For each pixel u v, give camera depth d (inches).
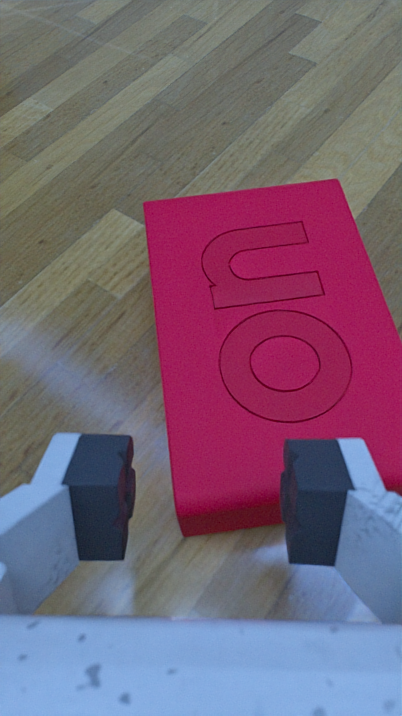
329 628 2.16
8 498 3.27
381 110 9.55
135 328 7.32
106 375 6.95
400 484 5.07
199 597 5.54
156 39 10.98
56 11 11.65
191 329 5.95
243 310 6.06
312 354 5.73
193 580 5.63
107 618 2.22
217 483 5.03
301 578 5.60
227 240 6.62
